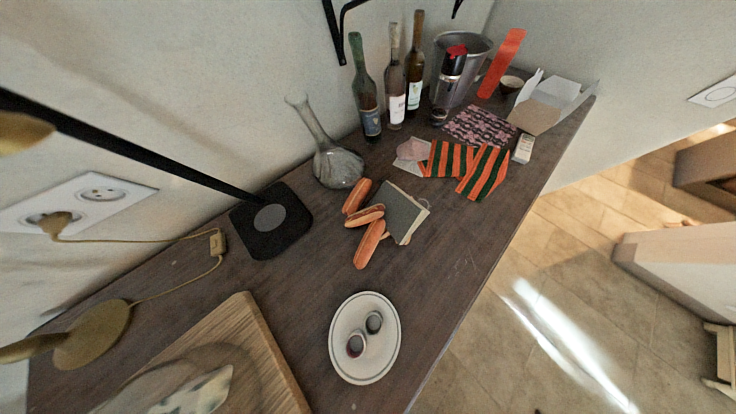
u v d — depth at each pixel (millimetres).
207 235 408
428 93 721
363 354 295
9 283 276
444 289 351
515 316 1069
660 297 1123
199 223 442
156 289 350
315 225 421
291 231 396
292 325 320
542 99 635
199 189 388
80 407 268
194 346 289
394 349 293
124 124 255
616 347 995
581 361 964
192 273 366
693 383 922
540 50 752
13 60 177
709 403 883
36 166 226
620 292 1137
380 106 660
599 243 1303
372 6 397
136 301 333
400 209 344
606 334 1025
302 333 314
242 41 285
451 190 474
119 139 208
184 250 390
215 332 299
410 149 543
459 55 388
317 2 322
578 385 916
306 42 351
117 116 246
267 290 350
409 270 369
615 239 1319
